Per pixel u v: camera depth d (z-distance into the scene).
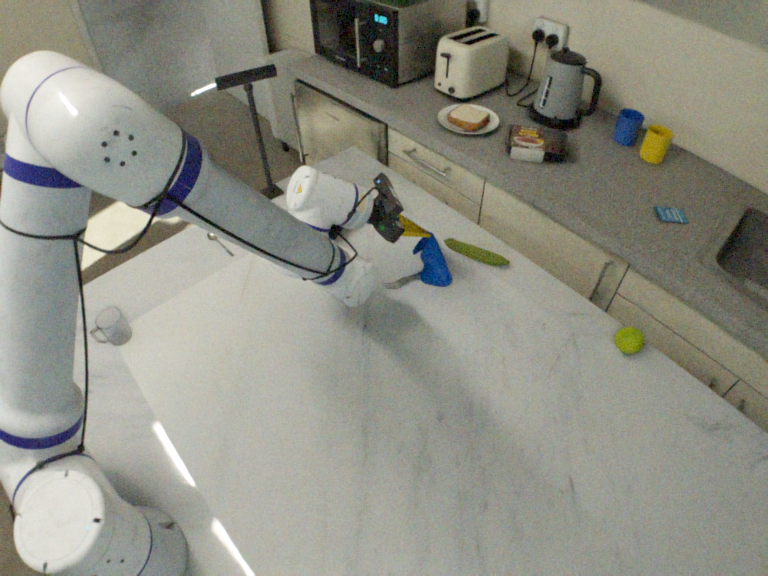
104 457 0.937
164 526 0.823
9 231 0.515
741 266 1.288
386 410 1.012
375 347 1.120
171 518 0.845
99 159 0.420
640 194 1.237
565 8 1.444
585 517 0.848
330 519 0.862
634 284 1.183
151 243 2.478
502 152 1.366
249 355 1.109
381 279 1.261
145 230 0.512
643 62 1.351
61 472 0.633
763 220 1.206
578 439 0.955
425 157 1.567
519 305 1.195
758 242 1.247
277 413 1.010
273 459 0.941
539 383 1.047
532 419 0.989
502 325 1.155
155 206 0.497
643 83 1.392
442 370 1.075
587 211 1.186
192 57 4.256
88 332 1.159
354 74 1.741
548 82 1.387
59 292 0.582
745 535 0.794
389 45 1.522
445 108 1.512
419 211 1.444
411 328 1.154
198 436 0.973
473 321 1.165
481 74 1.532
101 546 0.587
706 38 1.157
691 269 1.048
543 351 1.103
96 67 2.883
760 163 1.227
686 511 0.839
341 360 1.097
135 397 1.035
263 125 3.271
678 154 1.380
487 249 1.331
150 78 3.983
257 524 0.855
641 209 1.194
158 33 4.874
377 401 1.027
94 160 0.419
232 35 3.039
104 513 0.602
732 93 1.187
